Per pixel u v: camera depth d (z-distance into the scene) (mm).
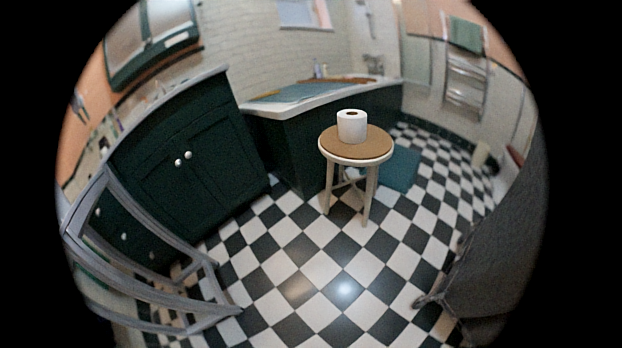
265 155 1018
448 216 579
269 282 599
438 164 878
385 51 988
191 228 684
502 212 135
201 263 582
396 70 1074
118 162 259
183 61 494
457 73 505
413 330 268
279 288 572
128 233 359
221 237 832
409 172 879
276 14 621
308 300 513
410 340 235
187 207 623
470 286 132
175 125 429
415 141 1149
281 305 510
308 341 367
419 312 320
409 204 728
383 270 531
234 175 751
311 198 921
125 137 248
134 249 393
